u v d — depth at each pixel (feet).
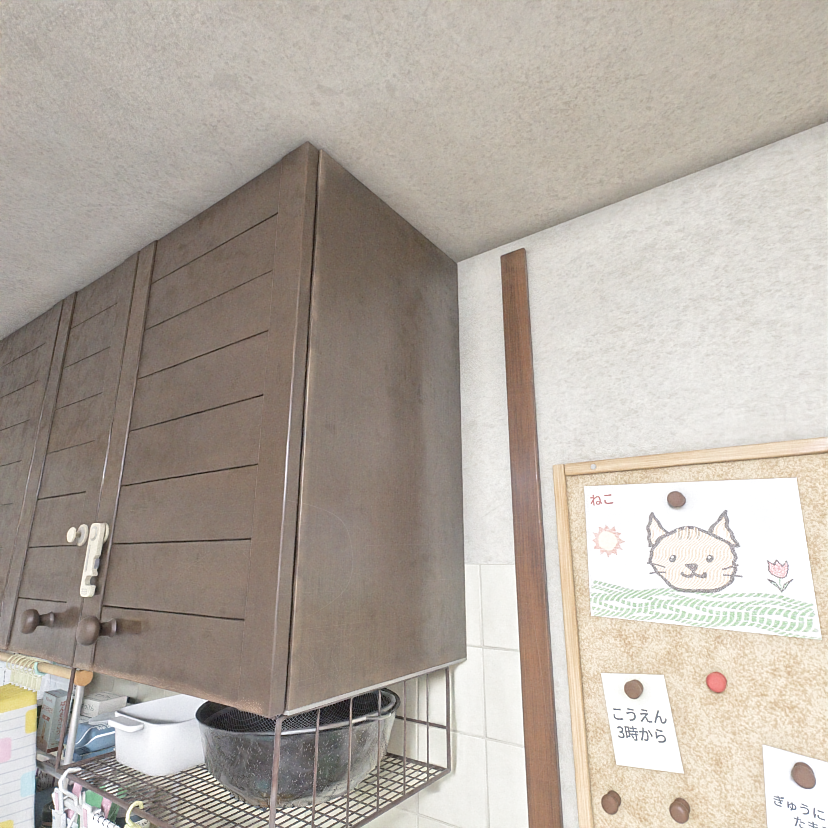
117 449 2.626
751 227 2.246
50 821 3.288
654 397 2.327
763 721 1.845
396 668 2.141
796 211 2.160
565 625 2.284
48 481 3.074
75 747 3.206
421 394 2.609
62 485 2.948
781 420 2.034
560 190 2.550
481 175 2.449
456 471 2.770
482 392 2.863
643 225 2.530
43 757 4.784
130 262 3.034
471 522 2.730
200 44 1.832
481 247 3.015
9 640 2.905
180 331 2.533
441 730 2.584
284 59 1.884
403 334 2.561
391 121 2.147
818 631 1.808
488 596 2.587
